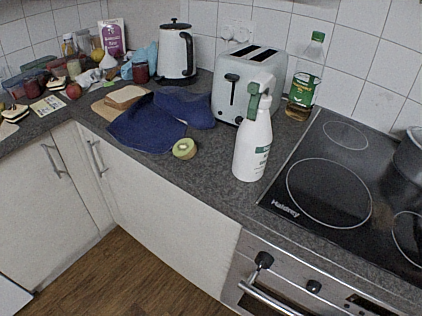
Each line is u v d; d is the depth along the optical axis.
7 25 0.782
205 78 0.924
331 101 0.770
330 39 0.656
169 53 0.779
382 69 0.602
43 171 0.769
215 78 0.597
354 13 0.564
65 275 1.108
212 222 0.577
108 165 0.815
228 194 0.475
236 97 0.589
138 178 0.705
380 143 0.634
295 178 0.507
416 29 0.474
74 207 0.967
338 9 0.586
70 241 1.017
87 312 0.975
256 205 0.456
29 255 0.825
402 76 0.571
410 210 0.436
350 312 0.404
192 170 0.523
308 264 0.406
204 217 0.587
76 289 1.058
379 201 0.458
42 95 0.807
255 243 0.470
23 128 0.631
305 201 0.458
